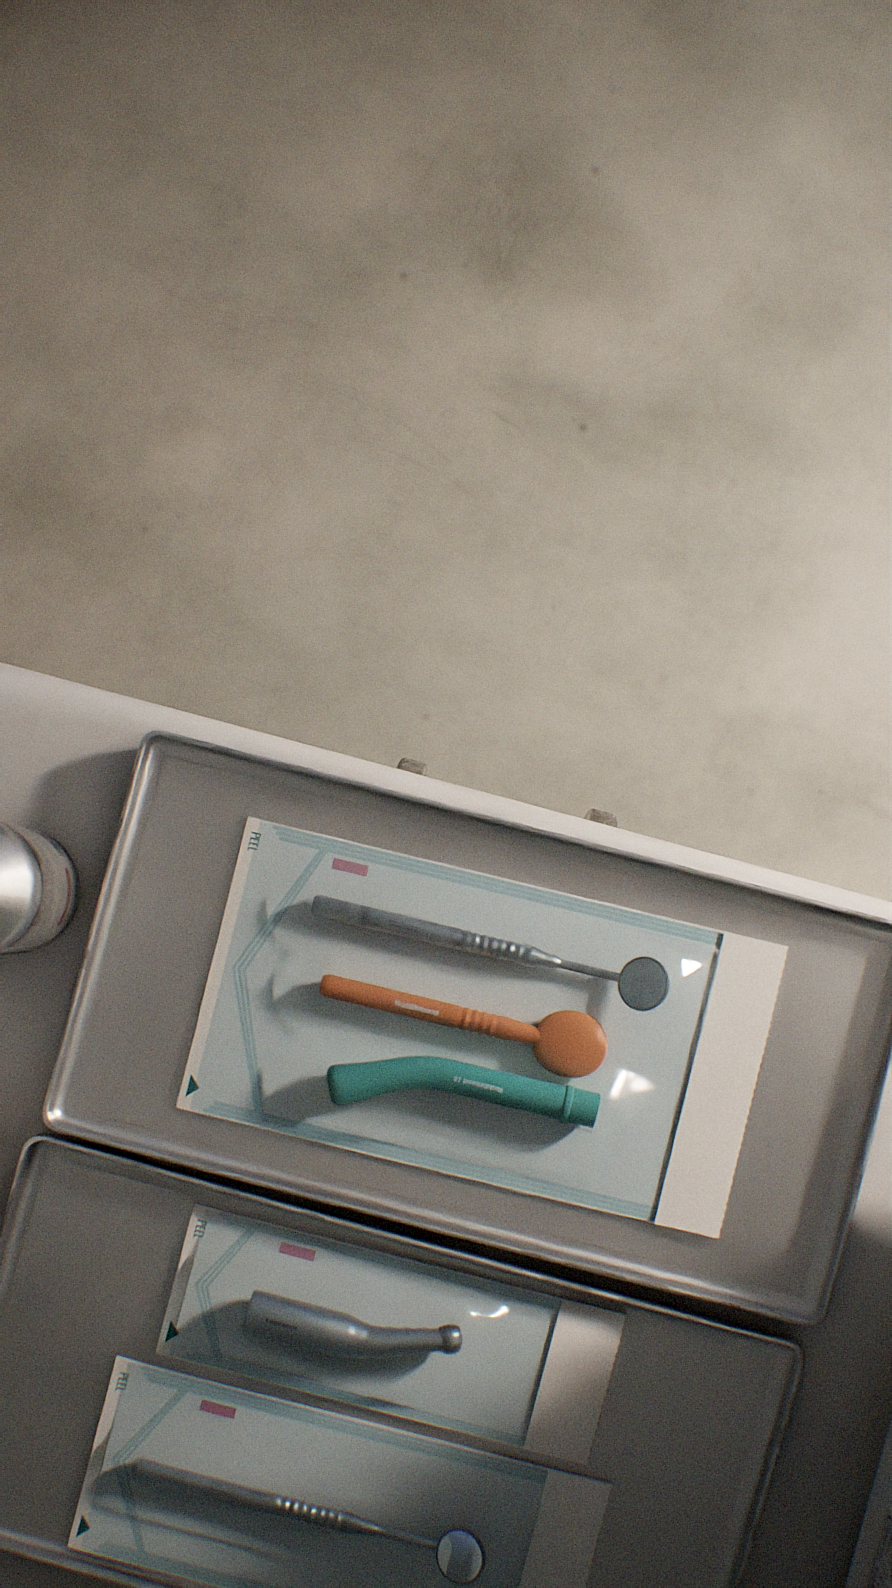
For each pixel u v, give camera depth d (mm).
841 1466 895
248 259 1816
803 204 1818
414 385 1811
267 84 1823
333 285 1815
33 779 909
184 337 1813
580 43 1825
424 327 1813
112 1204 892
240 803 899
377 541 1804
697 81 1823
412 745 1796
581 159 1820
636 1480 886
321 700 1798
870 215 1818
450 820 899
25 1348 889
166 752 901
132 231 1817
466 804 911
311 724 1797
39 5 1826
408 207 1818
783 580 1803
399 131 1821
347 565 1804
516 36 1825
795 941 897
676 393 1810
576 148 1820
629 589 1803
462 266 1816
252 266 1816
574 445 1808
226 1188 879
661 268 1816
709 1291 887
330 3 1826
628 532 1805
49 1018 904
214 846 899
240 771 900
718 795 1795
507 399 1810
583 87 1823
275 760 888
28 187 1819
